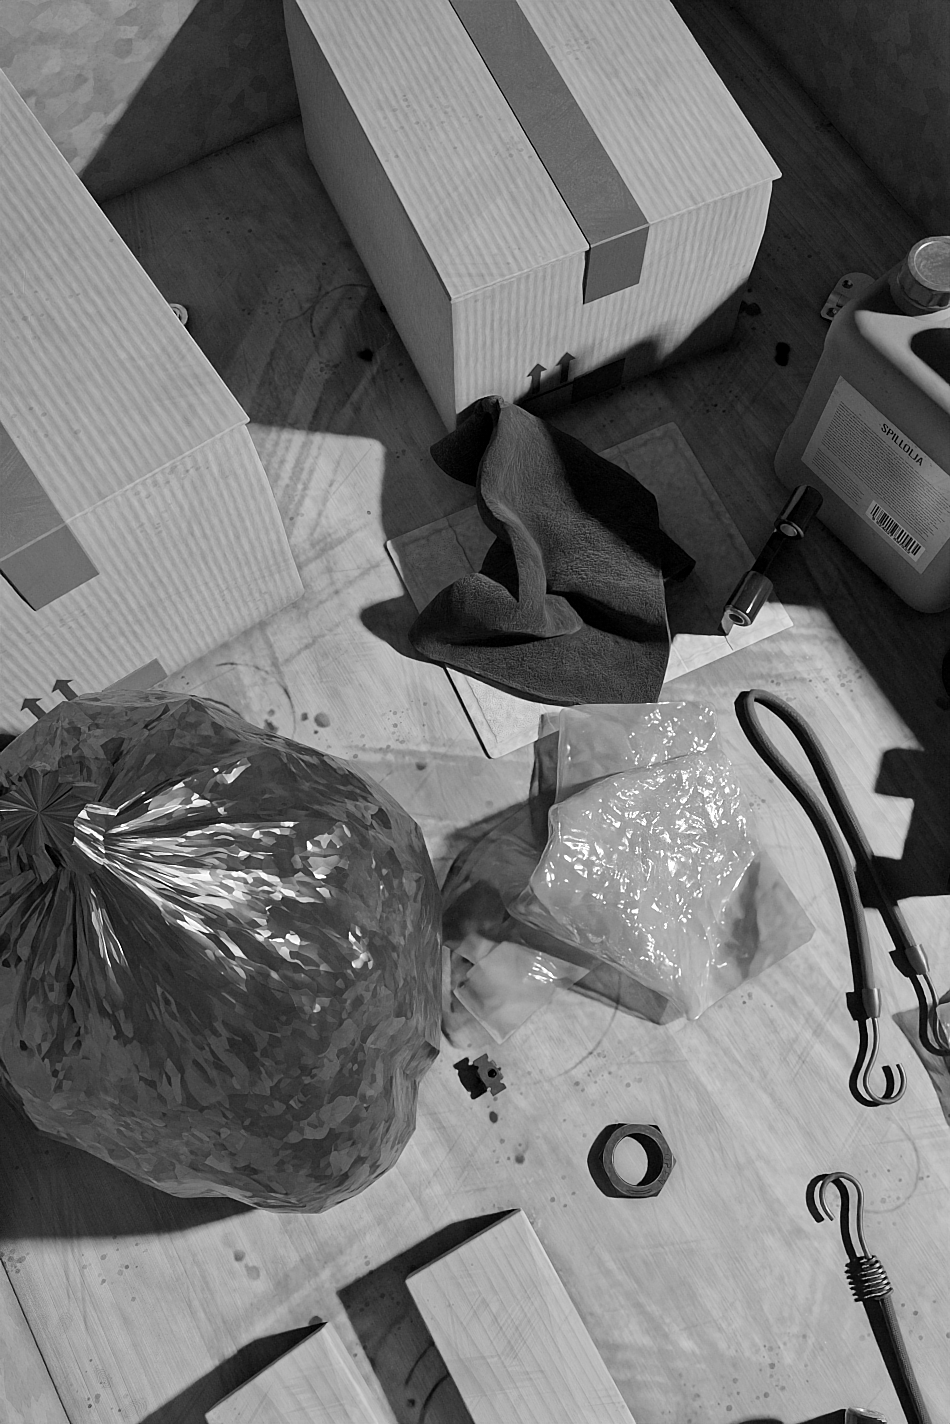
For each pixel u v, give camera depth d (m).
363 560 1.029
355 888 0.716
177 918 0.638
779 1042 0.907
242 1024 0.659
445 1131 0.888
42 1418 0.796
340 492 1.049
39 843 0.586
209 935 0.643
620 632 0.996
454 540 1.032
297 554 1.031
